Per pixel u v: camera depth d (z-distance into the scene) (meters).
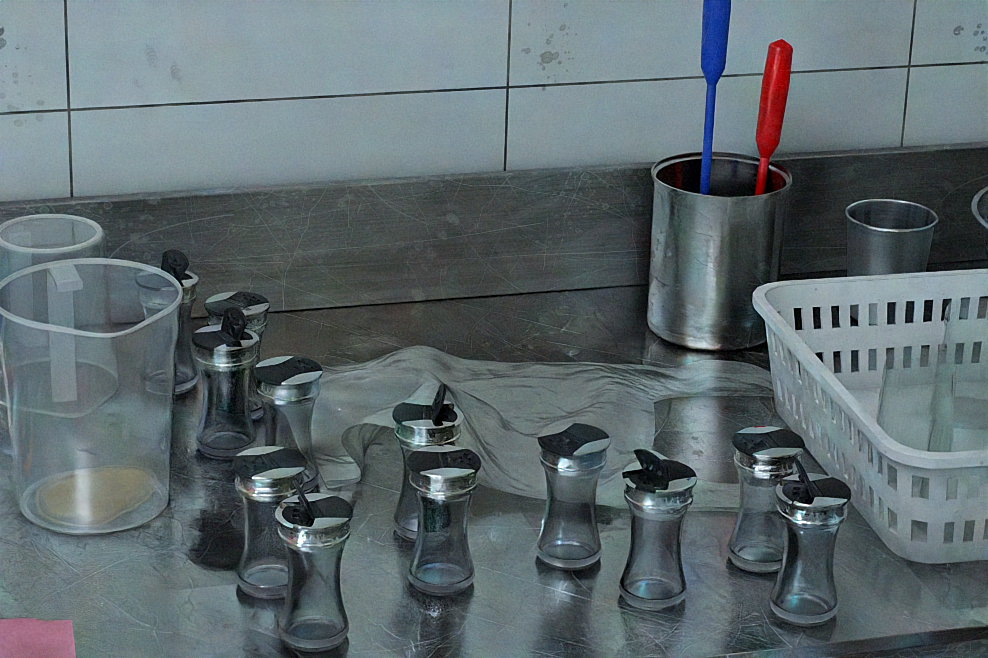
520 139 2.366
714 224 2.244
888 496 1.922
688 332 2.289
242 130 2.289
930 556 1.923
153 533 1.932
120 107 2.250
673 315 2.293
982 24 2.450
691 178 2.347
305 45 2.275
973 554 1.930
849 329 2.205
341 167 2.328
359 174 2.336
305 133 2.306
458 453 1.851
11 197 2.255
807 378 2.206
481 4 2.305
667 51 2.372
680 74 2.385
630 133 2.394
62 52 2.217
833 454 2.039
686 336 2.292
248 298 2.116
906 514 1.911
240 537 1.931
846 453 2.004
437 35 2.305
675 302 2.287
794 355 2.089
